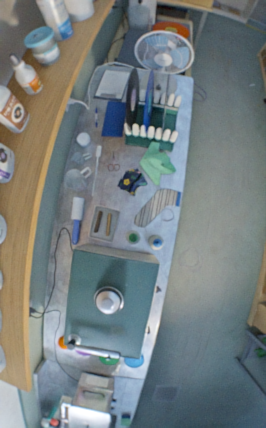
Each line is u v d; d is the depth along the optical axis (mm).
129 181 873
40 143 363
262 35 1867
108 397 706
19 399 572
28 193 359
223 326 1718
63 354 881
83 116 927
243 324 1717
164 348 1711
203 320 1722
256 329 1713
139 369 878
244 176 1772
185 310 1727
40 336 865
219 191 1767
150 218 902
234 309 1724
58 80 369
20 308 350
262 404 1658
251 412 1654
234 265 1741
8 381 342
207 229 1754
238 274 1738
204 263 1743
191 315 1724
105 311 637
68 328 676
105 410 615
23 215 357
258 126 1794
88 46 385
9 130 365
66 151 913
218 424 1652
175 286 1736
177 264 1743
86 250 692
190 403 1677
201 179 1771
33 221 366
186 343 1713
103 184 913
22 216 357
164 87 903
